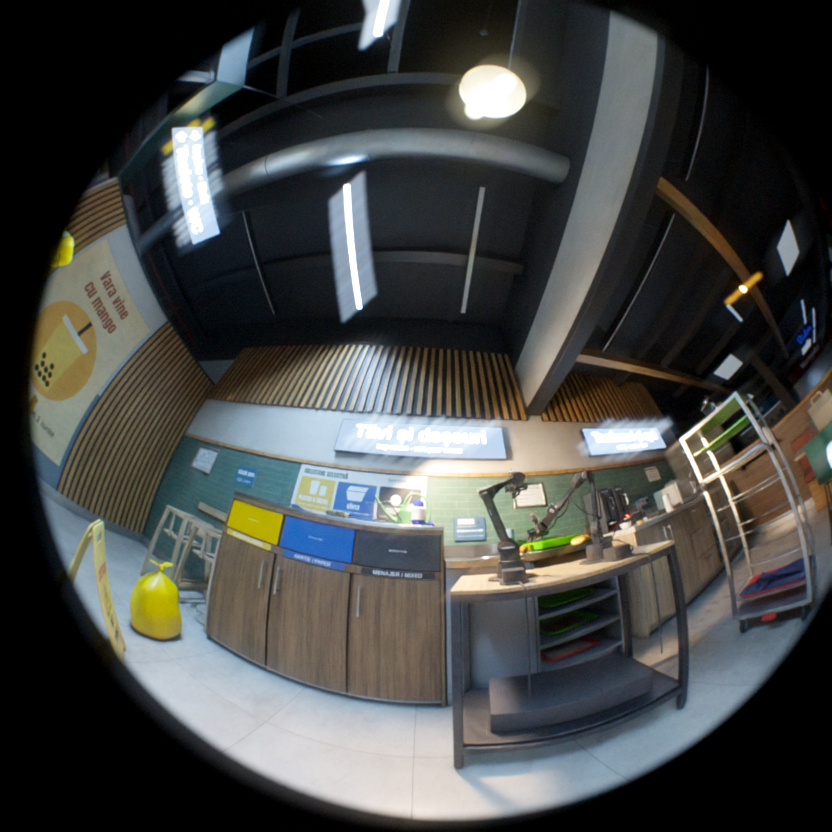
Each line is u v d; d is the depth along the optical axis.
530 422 2.403
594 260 1.219
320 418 2.125
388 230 2.415
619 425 2.518
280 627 0.534
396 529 1.050
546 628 0.832
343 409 2.203
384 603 0.772
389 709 0.339
